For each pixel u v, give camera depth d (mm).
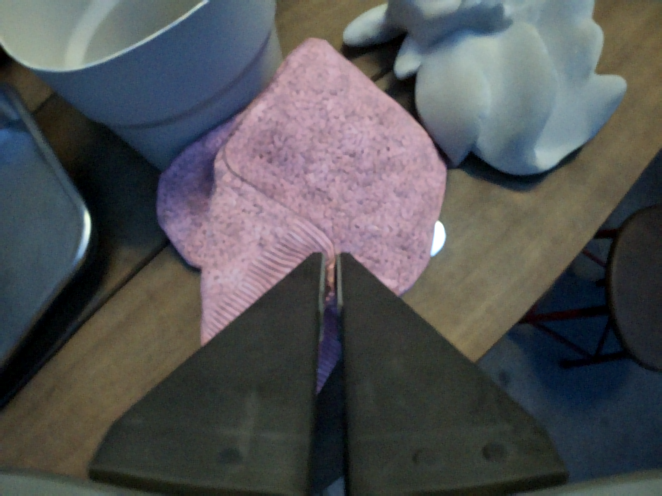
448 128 149
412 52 169
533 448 59
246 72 127
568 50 139
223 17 96
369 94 149
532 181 178
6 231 175
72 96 101
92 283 177
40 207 176
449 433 65
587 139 164
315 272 133
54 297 144
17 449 164
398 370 83
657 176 1098
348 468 62
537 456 58
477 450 60
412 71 170
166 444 60
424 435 65
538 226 175
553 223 175
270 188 151
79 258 144
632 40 192
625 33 193
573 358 1016
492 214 176
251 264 144
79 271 160
